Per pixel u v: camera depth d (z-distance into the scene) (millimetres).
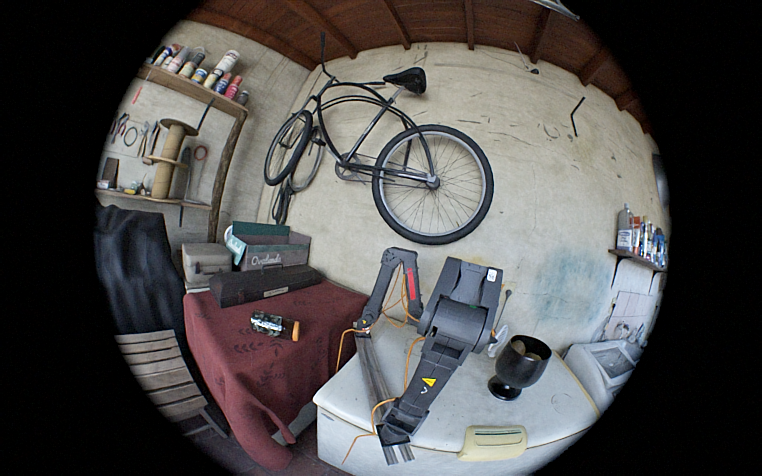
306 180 1289
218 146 975
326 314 705
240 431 137
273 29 721
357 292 1074
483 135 886
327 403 300
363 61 1278
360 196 1151
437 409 310
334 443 284
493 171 862
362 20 815
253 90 1051
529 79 721
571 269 627
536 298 711
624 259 376
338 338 748
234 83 729
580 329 514
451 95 964
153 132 339
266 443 168
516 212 804
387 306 1035
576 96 536
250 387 266
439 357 171
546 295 685
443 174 970
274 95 1289
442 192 967
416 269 600
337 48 1242
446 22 712
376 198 935
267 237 1102
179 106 473
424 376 186
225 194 1175
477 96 896
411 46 1102
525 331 707
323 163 1294
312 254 1267
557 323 617
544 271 709
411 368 509
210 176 989
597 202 548
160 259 336
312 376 557
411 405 197
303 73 1465
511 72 778
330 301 856
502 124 837
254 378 288
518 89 772
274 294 710
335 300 878
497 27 551
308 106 1465
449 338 165
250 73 921
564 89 585
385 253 617
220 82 613
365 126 1184
